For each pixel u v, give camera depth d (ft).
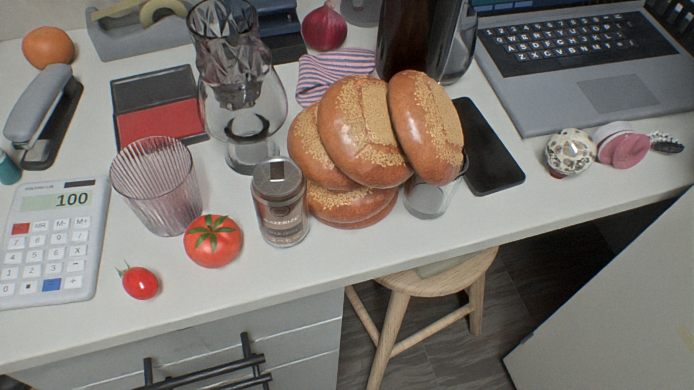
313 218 1.755
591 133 2.055
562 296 4.152
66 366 1.741
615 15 2.472
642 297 2.084
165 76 2.142
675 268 1.877
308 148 1.473
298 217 1.523
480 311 3.551
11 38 2.277
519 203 1.828
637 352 2.184
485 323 3.987
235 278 1.607
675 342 1.953
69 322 1.498
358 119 1.343
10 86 2.086
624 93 2.133
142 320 1.512
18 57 2.197
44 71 1.927
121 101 2.043
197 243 1.516
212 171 1.860
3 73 2.132
